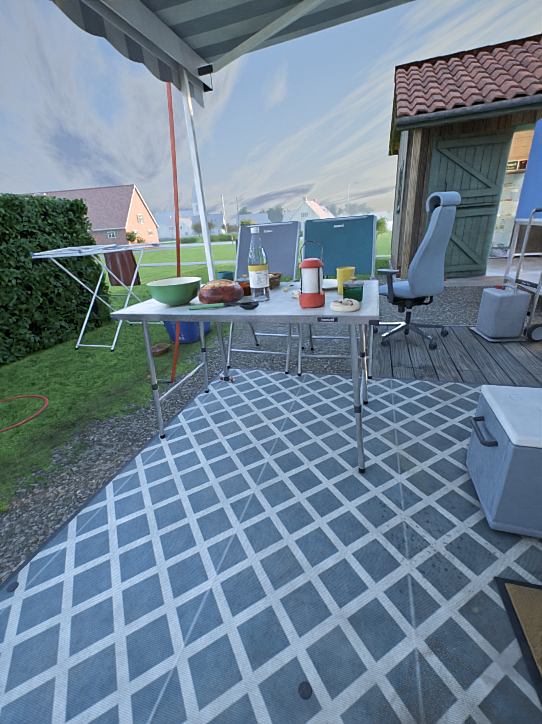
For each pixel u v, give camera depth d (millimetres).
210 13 1384
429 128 4806
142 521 1218
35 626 914
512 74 4354
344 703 724
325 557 1036
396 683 749
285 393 2067
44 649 861
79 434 1802
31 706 759
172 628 883
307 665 789
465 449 1462
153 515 1240
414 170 4442
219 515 1217
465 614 866
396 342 2785
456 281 5050
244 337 3208
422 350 2579
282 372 2367
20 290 2978
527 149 6644
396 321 3319
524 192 3671
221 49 1661
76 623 912
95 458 1594
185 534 1152
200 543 1114
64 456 1627
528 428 950
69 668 819
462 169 4729
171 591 973
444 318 3324
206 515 1222
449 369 2230
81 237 3571
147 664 814
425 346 2689
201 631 871
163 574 1023
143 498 1324
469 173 4742
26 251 3066
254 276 1304
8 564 1100
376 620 866
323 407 1877
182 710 732
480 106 3824
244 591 957
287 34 1597
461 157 4672
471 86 4248
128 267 3393
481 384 1999
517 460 947
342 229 2254
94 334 3693
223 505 1260
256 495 1295
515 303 2518
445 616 864
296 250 2336
